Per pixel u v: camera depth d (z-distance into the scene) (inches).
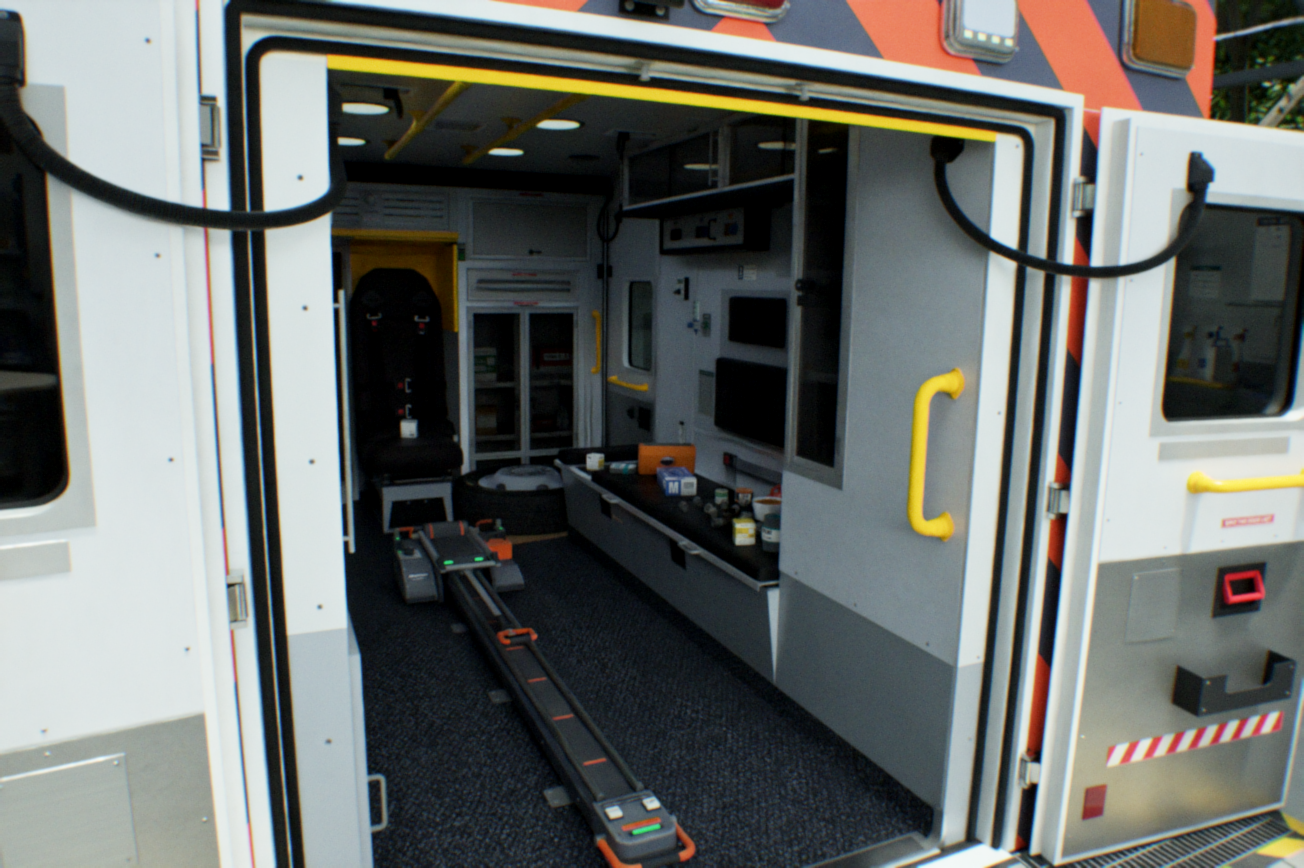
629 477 148.99
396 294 191.52
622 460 172.72
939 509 77.64
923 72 61.10
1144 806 77.23
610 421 208.11
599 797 77.98
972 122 66.55
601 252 206.11
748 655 110.78
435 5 47.07
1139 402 69.48
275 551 50.21
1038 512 73.31
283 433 50.16
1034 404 72.28
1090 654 72.25
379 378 189.44
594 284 206.60
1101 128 66.79
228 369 45.60
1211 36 73.42
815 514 95.64
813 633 97.20
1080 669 72.36
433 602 139.34
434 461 177.44
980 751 77.92
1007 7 61.80
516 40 49.77
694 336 164.23
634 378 193.54
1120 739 74.91
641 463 149.94
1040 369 71.28
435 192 188.33
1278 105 402.96
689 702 107.14
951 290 74.86
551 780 89.46
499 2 48.46
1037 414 71.83
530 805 84.96
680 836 74.63
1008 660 75.82
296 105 47.79
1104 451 69.37
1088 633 71.96
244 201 45.17
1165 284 68.25
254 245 47.39
